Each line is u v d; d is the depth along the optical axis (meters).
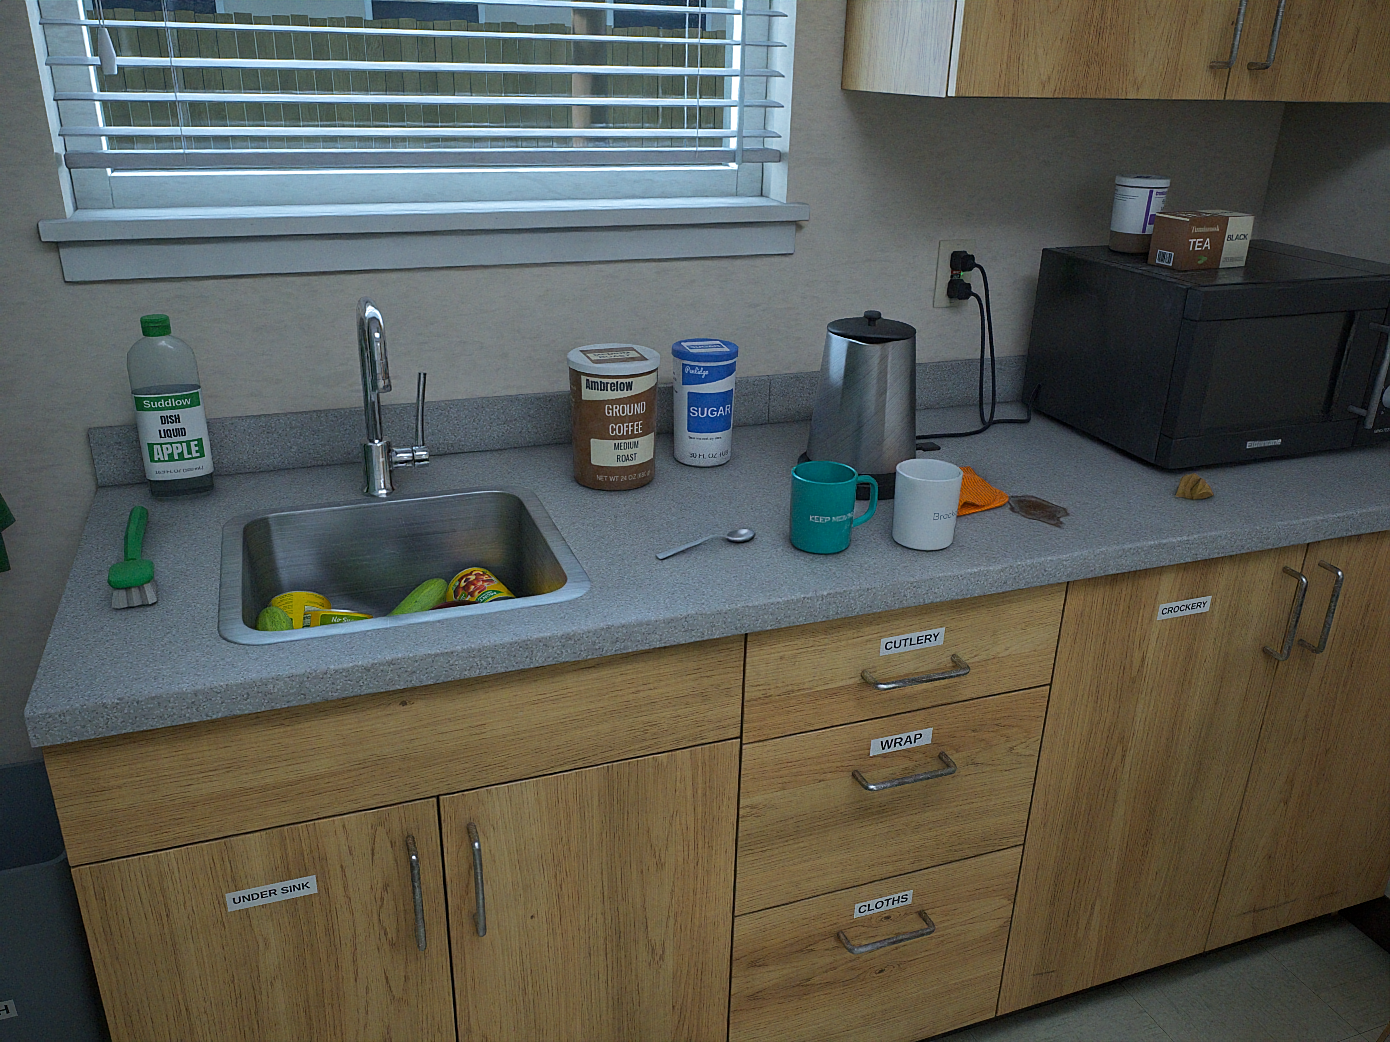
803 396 1.856
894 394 1.513
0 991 1.465
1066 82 1.484
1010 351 2.004
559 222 1.607
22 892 1.418
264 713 1.116
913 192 1.819
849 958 1.558
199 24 1.413
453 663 1.145
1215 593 1.546
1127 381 1.708
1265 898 1.869
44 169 1.386
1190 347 1.581
